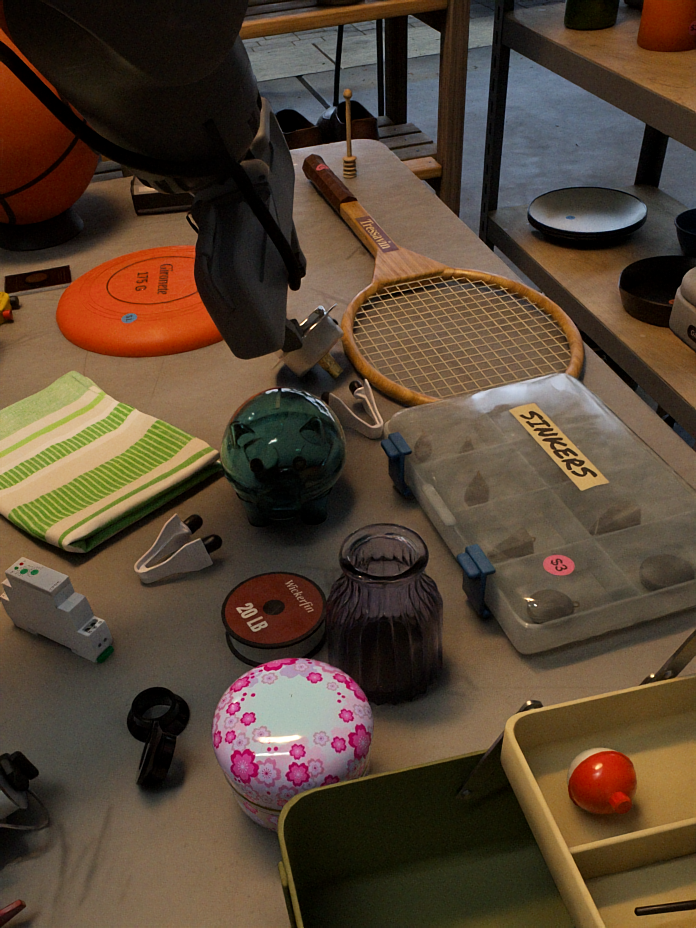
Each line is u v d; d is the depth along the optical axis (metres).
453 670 0.578
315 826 0.425
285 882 0.394
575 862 0.332
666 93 1.174
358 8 1.264
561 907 0.455
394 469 0.697
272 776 0.443
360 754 0.456
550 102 3.717
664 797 0.371
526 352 0.858
